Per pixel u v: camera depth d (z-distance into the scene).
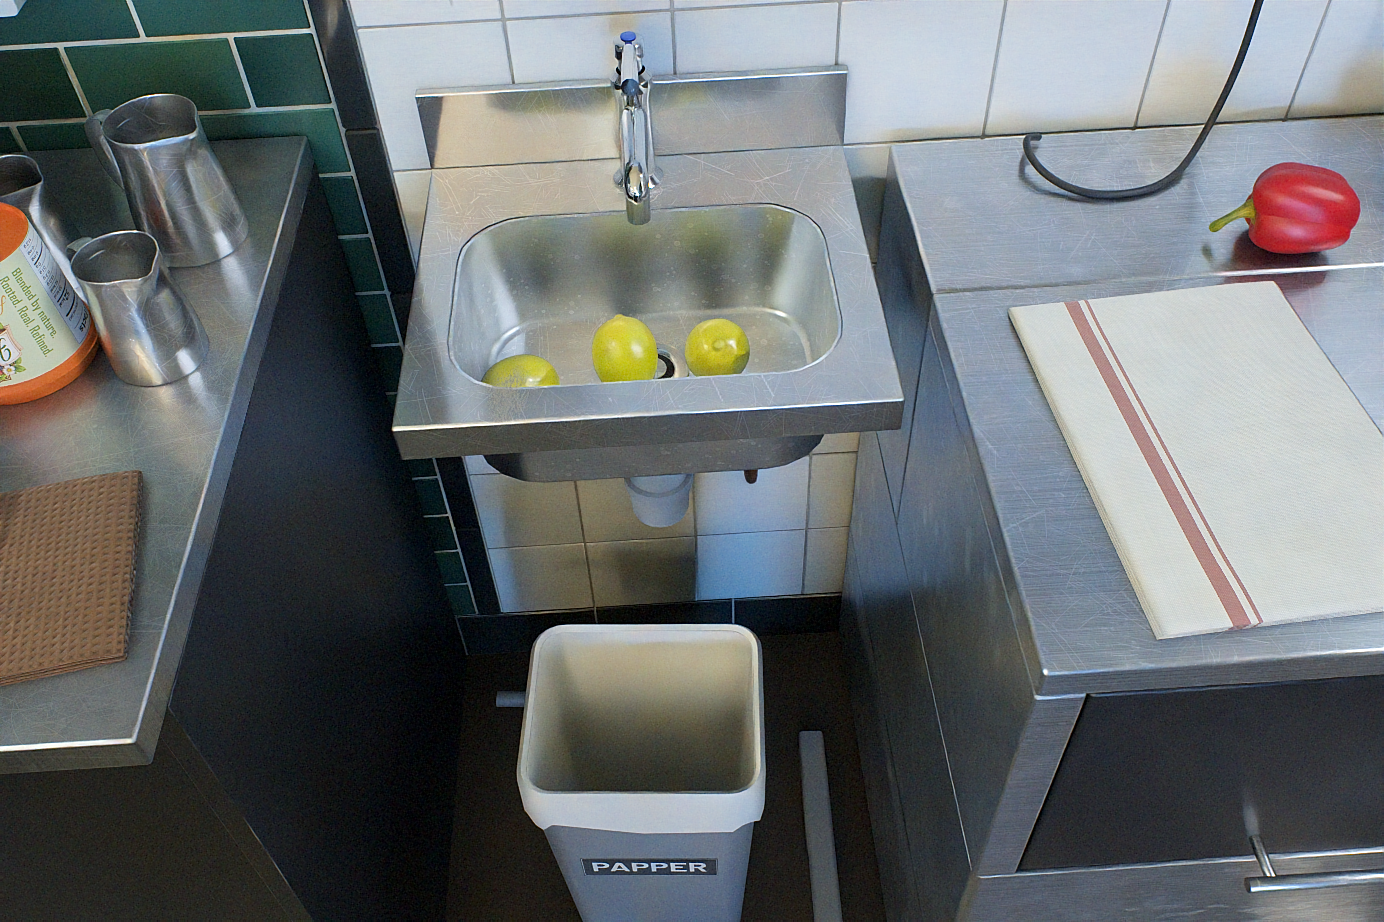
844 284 1.031
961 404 0.927
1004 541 0.830
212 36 1.071
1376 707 0.816
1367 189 1.080
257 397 0.960
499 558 1.642
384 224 1.223
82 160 1.123
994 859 0.961
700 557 1.665
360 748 1.196
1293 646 0.764
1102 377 0.922
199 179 0.971
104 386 0.917
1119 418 0.892
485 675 1.786
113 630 0.754
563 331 1.182
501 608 1.737
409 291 1.295
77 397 0.910
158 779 0.882
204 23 1.059
